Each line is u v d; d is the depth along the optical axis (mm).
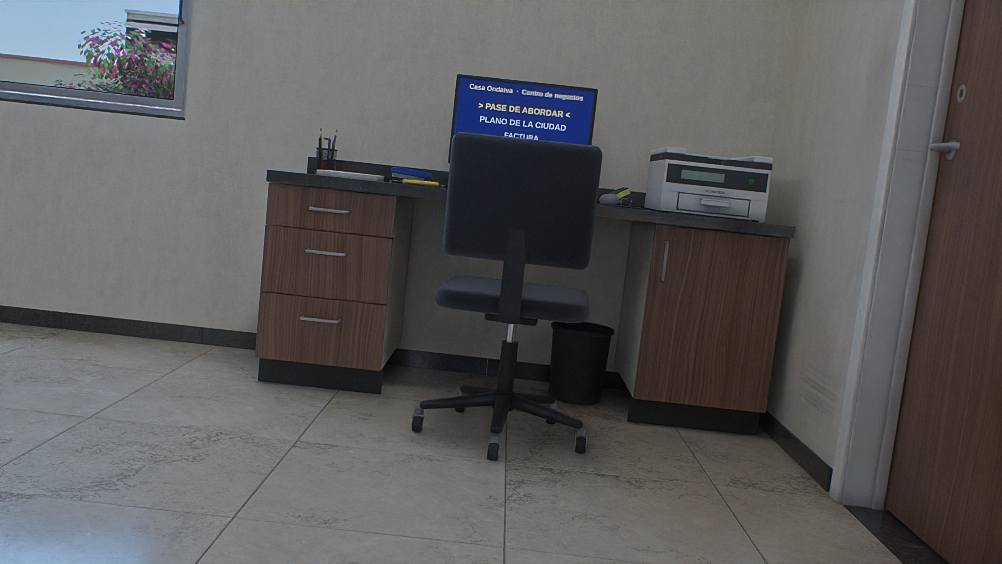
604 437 2966
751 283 3077
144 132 3644
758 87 3583
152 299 3718
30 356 3218
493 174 2504
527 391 3506
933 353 2340
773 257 3066
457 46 3586
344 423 2806
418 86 3606
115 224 3687
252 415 2785
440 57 3592
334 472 2351
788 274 3233
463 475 2437
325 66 3603
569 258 2532
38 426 2464
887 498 2512
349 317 3114
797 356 3044
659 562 1996
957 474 2159
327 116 3625
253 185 3660
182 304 3718
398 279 3384
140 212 3680
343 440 2632
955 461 2174
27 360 3158
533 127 3446
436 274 3686
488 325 3705
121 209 3680
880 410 2503
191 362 3388
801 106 3292
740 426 3203
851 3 2895
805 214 3119
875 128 2593
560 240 2524
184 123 3638
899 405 2489
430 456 2570
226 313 3719
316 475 2314
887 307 2472
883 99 2558
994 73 2188
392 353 3713
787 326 3182
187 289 3711
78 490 2049
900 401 2488
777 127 3566
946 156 2371
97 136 3649
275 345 3129
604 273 3674
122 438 2439
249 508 2051
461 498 2261
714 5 3552
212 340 3720
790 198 3304
